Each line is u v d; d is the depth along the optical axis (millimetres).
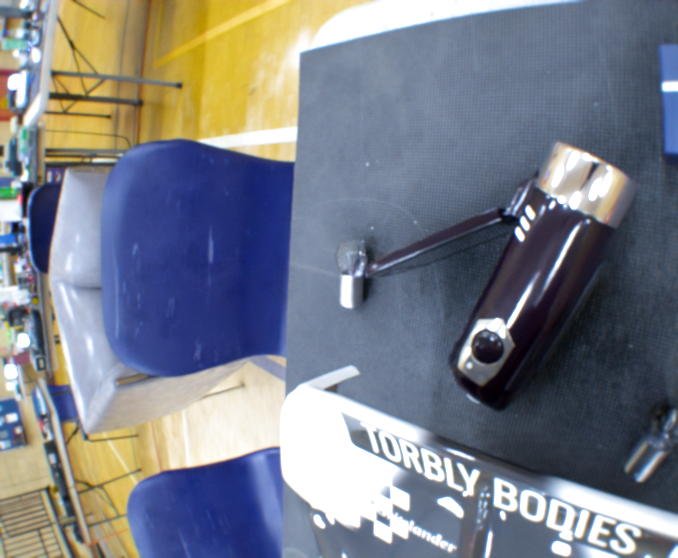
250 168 665
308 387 153
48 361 1772
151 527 811
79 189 1121
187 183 621
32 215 1531
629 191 125
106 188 573
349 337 301
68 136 4230
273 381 1671
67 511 2408
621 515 77
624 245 167
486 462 104
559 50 173
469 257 228
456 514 124
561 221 135
